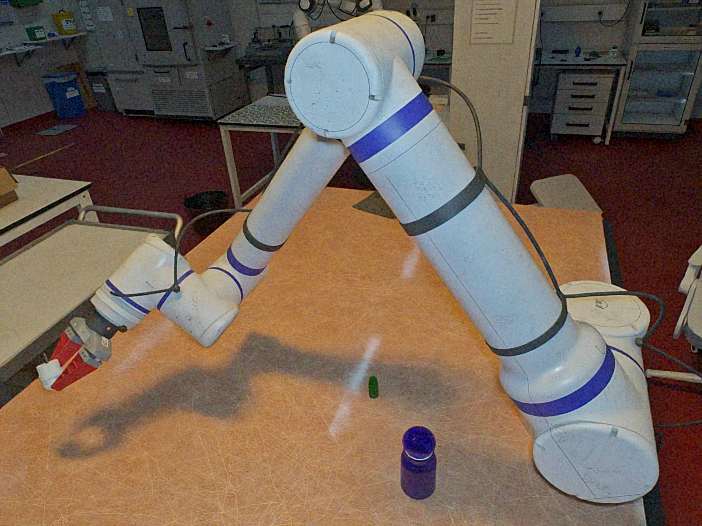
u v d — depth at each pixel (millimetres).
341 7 3517
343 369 1156
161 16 5773
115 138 5880
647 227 3348
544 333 645
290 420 1037
